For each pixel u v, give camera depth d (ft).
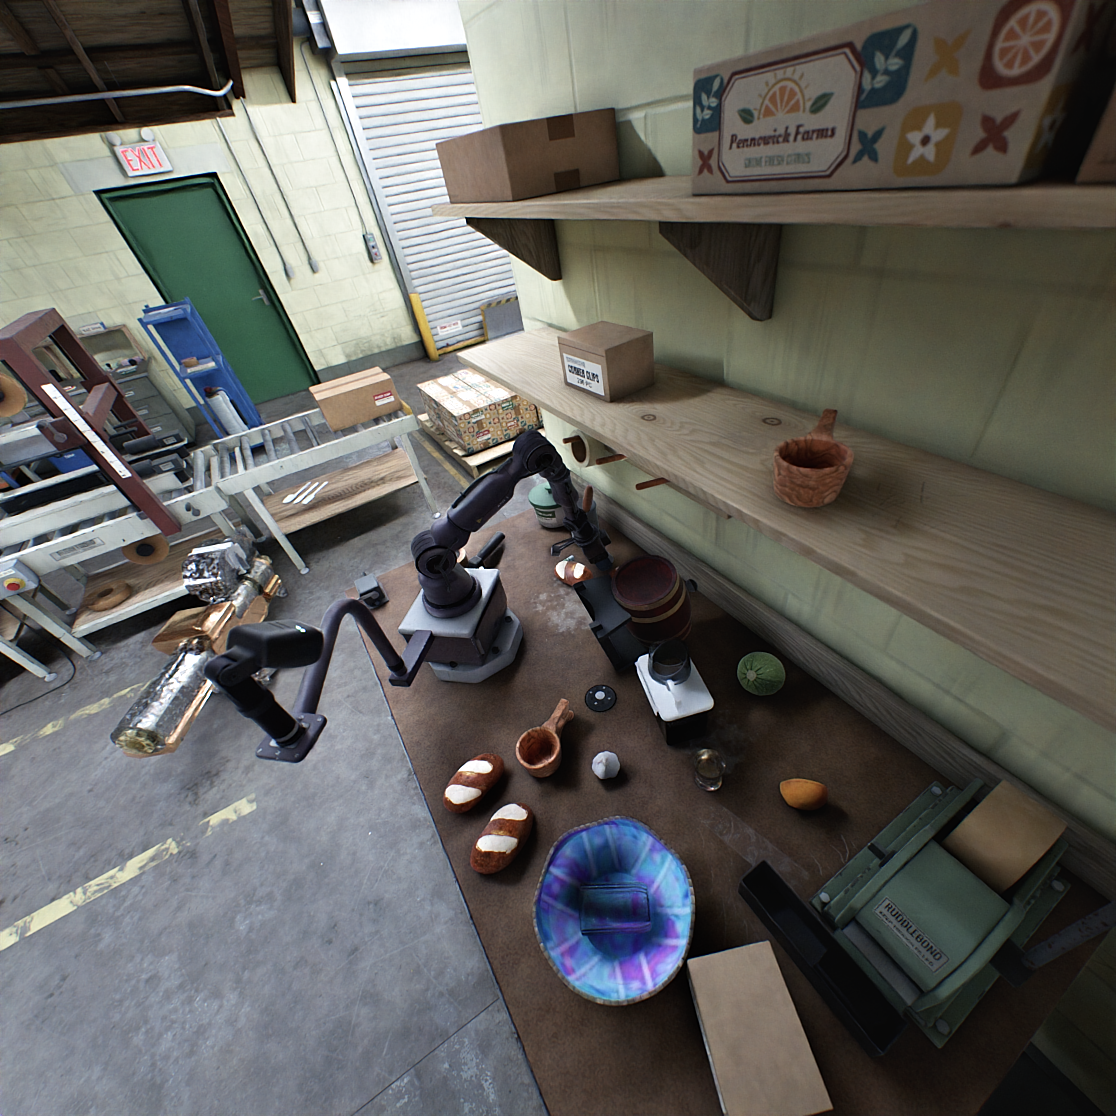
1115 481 1.678
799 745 3.044
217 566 7.355
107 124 12.932
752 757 3.026
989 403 1.881
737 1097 1.773
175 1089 4.261
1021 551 1.624
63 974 5.034
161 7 11.079
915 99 1.106
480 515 3.221
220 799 6.290
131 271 14.546
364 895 5.223
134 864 5.798
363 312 18.157
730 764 3.011
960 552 1.657
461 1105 3.963
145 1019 4.661
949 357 1.923
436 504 11.126
